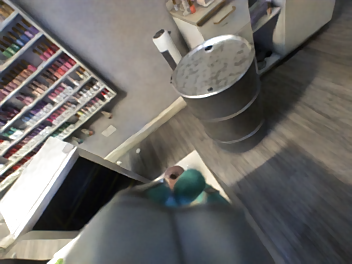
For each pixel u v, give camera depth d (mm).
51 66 1202
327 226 929
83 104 1390
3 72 1127
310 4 1254
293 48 1469
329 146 1095
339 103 1191
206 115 994
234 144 1244
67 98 1311
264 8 1226
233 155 1373
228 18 1064
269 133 1319
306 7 1256
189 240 50
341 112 1159
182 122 1833
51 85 1220
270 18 1221
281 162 1179
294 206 1030
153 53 1433
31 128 1347
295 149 1177
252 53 810
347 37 1407
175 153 1671
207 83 889
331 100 1225
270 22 1366
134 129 1870
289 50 1464
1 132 1348
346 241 876
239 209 126
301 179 1079
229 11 1039
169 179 547
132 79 1502
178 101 1855
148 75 1539
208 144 1539
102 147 1846
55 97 1302
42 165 1041
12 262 950
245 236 53
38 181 964
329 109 1202
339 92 1227
